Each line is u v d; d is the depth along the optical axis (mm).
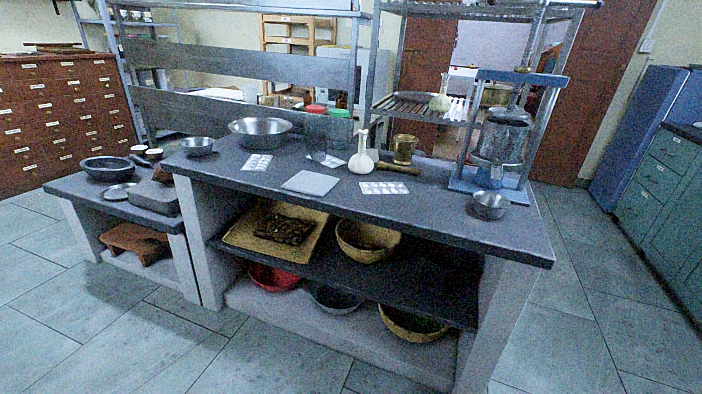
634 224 2280
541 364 1403
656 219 2063
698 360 1471
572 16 988
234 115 1634
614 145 2746
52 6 2663
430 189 1068
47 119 2466
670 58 2551
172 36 3761
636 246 2278
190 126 1827
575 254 2159
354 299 1540
